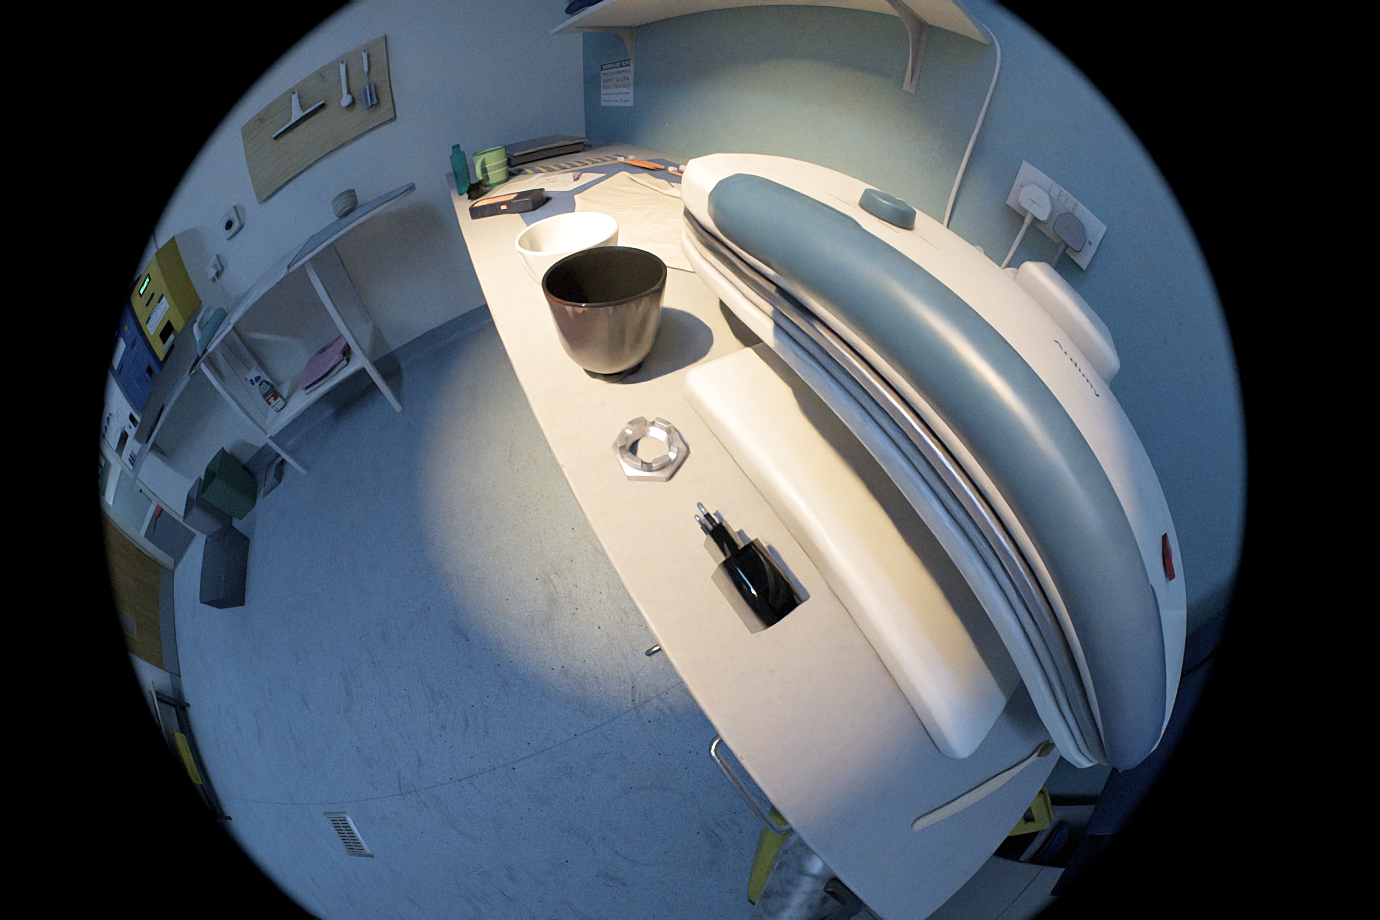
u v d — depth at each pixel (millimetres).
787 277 79
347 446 1230
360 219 640
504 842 582
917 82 204
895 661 162
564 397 281
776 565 179
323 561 959
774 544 228
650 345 260
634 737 819
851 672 186
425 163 806
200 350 364
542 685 874
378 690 773
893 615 167
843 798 142
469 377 1436
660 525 231
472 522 1107
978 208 291
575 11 347
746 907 486
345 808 461
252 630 708
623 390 286
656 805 711
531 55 609
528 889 484
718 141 632
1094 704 51
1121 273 123
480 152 578
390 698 769
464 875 462
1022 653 100
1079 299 150
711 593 211
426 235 1077
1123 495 70
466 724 780
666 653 194
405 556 1022
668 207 504
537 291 360
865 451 220
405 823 526
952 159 270
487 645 915
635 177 581
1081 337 129
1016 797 105
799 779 152
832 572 191
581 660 922
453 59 454
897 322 57
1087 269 179
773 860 513
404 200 880
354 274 968
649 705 869
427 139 719
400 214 918
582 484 243
